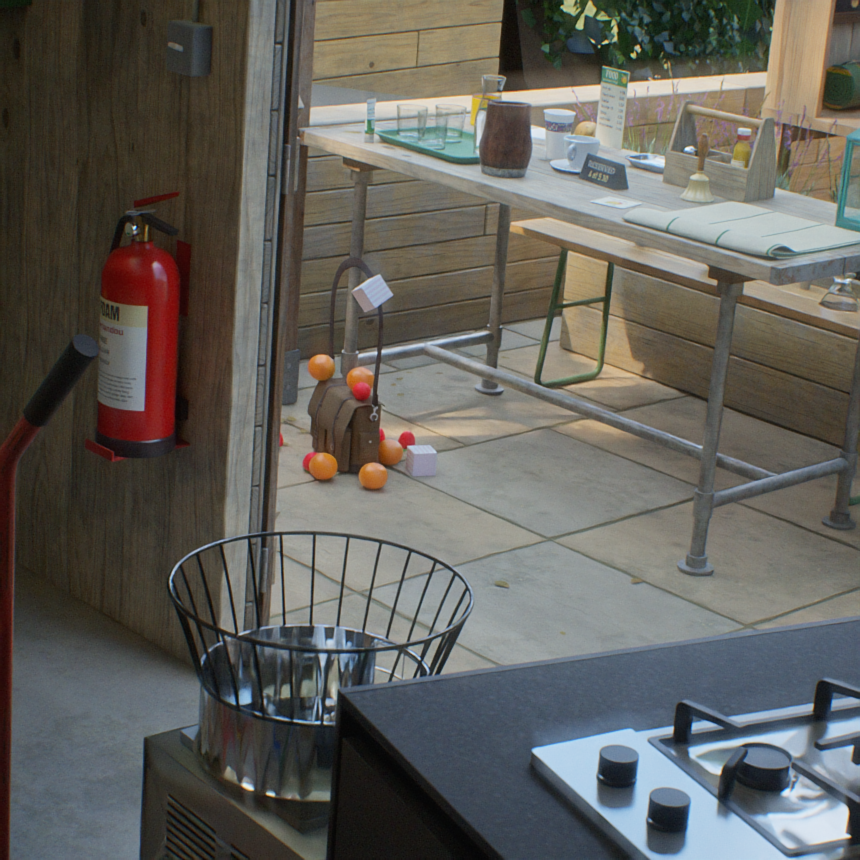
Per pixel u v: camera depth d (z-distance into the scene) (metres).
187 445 4.063
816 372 5.853
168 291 3.893
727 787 1.867
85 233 4.218
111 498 4.303
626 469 5.530
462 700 2.059
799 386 5.904
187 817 2.753
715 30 12.635
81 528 4.405
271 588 4.171
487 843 1.800
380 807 1.992
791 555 5.031
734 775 1.873
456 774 1.913
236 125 3.806
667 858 1.770
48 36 4.203
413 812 1.931
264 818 2.493
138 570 4.273
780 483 5.004
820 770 1.947
